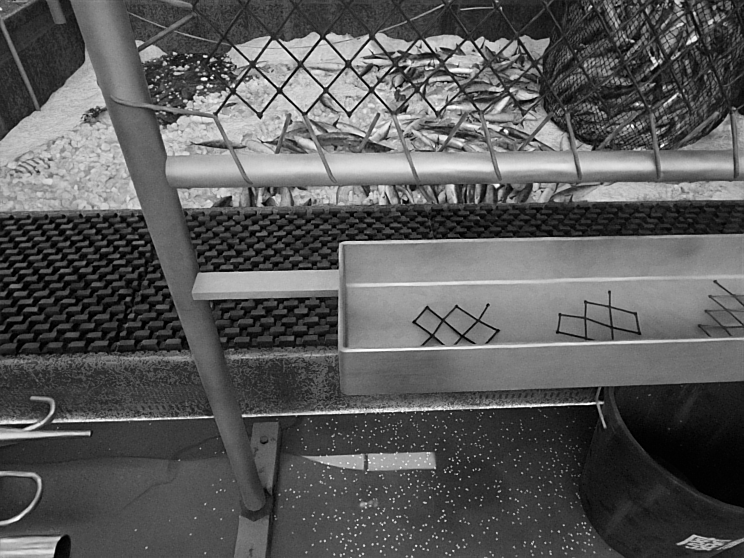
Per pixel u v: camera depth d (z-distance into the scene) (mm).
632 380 407
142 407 998
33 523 868
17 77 2588
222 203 1965
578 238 469
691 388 868
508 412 1049
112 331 948
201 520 877
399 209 1245
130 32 364
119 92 377
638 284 500
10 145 2431
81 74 3127
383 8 3380
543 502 909
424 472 949
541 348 374
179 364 920
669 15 2073
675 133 2349
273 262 1095
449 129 2458
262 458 922
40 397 892
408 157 429
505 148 2343
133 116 390
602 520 835
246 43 3448
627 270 498
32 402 974
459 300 479
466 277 494
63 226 1176
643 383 410
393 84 2842
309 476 940
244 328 964
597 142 2552
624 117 2342
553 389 1026
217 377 607
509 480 939
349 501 906
